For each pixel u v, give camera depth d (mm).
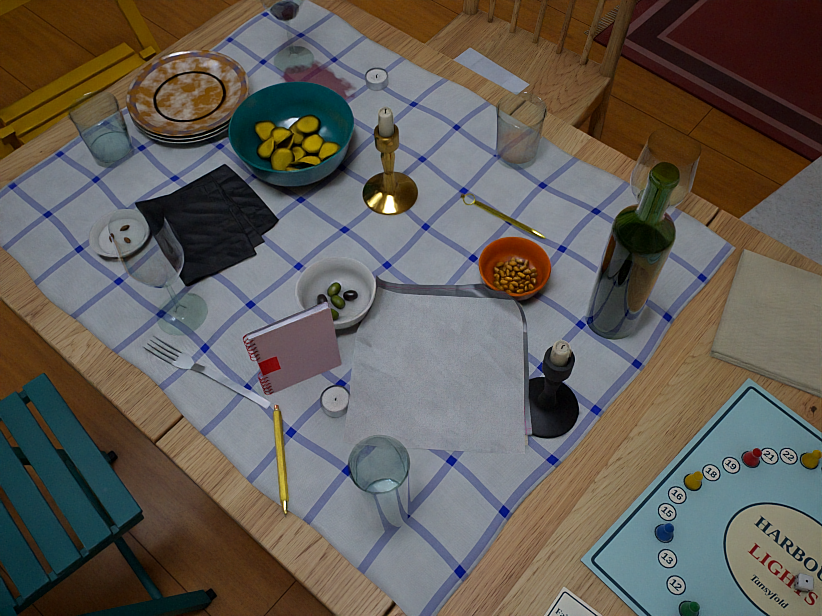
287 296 1105
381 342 1059
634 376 1029
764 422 991
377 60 1360
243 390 1019
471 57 1778
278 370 985
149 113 1263
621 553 908
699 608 851
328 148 1221
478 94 1312
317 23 1416
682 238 1146
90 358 1059
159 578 1625
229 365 1048
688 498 941
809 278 1089
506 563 906
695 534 918
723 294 1095
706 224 1162
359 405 1003
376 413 1003
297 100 1247
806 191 1555
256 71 1352
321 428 998
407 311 1085
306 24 1415
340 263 1089
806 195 1550
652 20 2516
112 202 1203
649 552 908
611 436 986
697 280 1107
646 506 936
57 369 1888
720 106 2308
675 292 1097
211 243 1147
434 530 927
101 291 1116
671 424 994
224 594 1606
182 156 1251
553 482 956
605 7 2561
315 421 1003
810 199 1544
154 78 1304
